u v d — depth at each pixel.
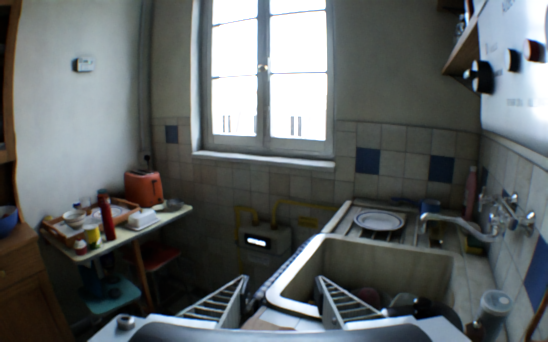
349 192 1.439
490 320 0.343
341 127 1.385
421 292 0.874
